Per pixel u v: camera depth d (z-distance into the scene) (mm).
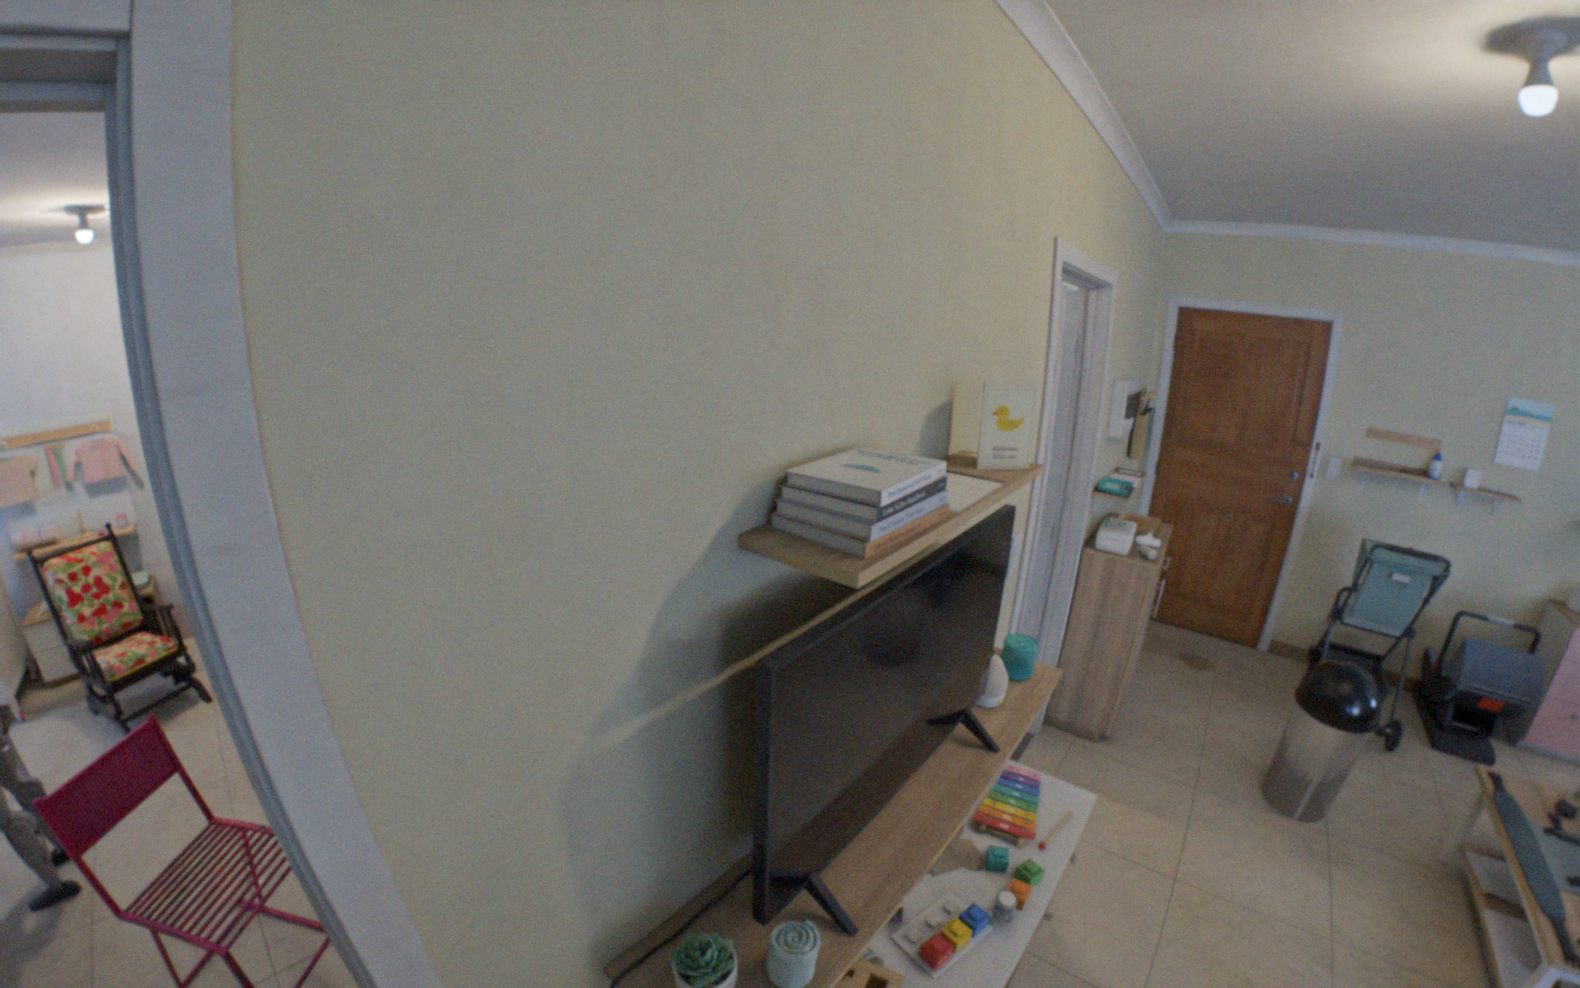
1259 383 2983
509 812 543
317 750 385
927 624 876
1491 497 2182
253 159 294
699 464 648
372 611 416
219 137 268
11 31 174
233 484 320
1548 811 1194
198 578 313
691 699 717
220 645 326
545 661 547
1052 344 1519
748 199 619
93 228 2264
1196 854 1870
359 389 381
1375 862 1633
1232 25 951
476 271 426
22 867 1432
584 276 497
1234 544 3250
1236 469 3168
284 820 378
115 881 1519
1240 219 2726
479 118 395
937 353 1021
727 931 755
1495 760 1896
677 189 548
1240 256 2892
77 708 2369
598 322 518
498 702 515
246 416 319
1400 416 2467
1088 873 1871
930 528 739
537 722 552
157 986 1222
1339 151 1471
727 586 724
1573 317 1748
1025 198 1233
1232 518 3237
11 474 2334
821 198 708
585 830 625
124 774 1211
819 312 750
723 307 626
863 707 771
